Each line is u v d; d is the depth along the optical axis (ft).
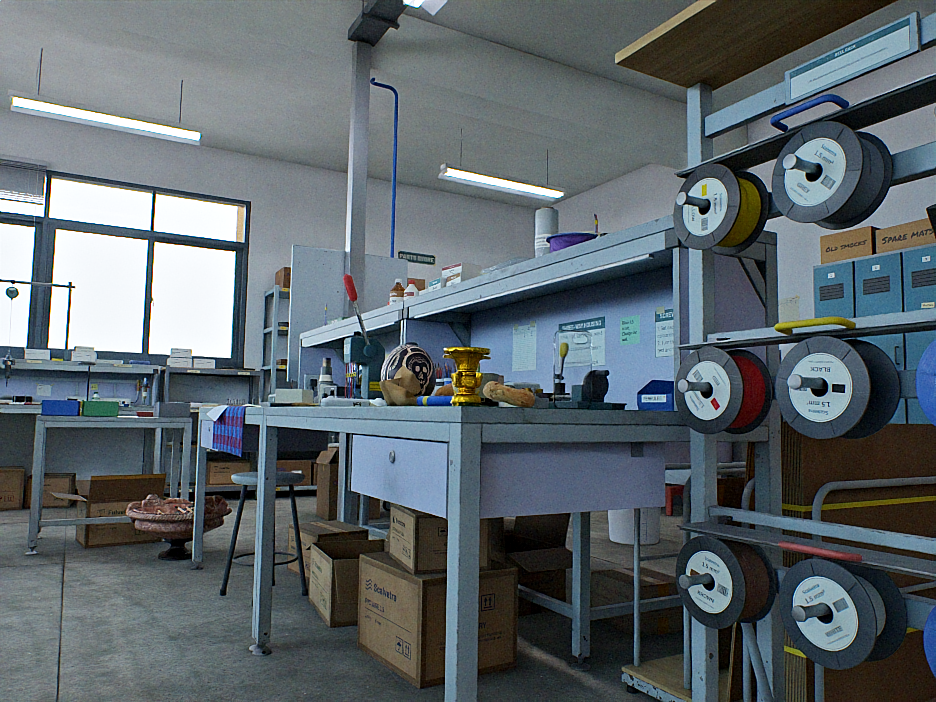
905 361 14.987
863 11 3.688
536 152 21.479
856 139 3.260
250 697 6.192
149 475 13.164
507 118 15.922
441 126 19.661
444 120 19.255
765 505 4.929
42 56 16.044
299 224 22.720
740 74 4.398
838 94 16.773
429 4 11.510
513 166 22.725
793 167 3.342
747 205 3.921
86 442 19.376
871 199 3.399
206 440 10.783
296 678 6.659
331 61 13.461
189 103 18.429
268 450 7.452
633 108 17.026
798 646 3.373
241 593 9.732
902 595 3.276
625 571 8.929
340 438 12.828
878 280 14.135
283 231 22.450
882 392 3.324
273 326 20.718
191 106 18.611
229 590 9.881
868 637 3.078
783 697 4.841
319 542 9.533
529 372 7.578
